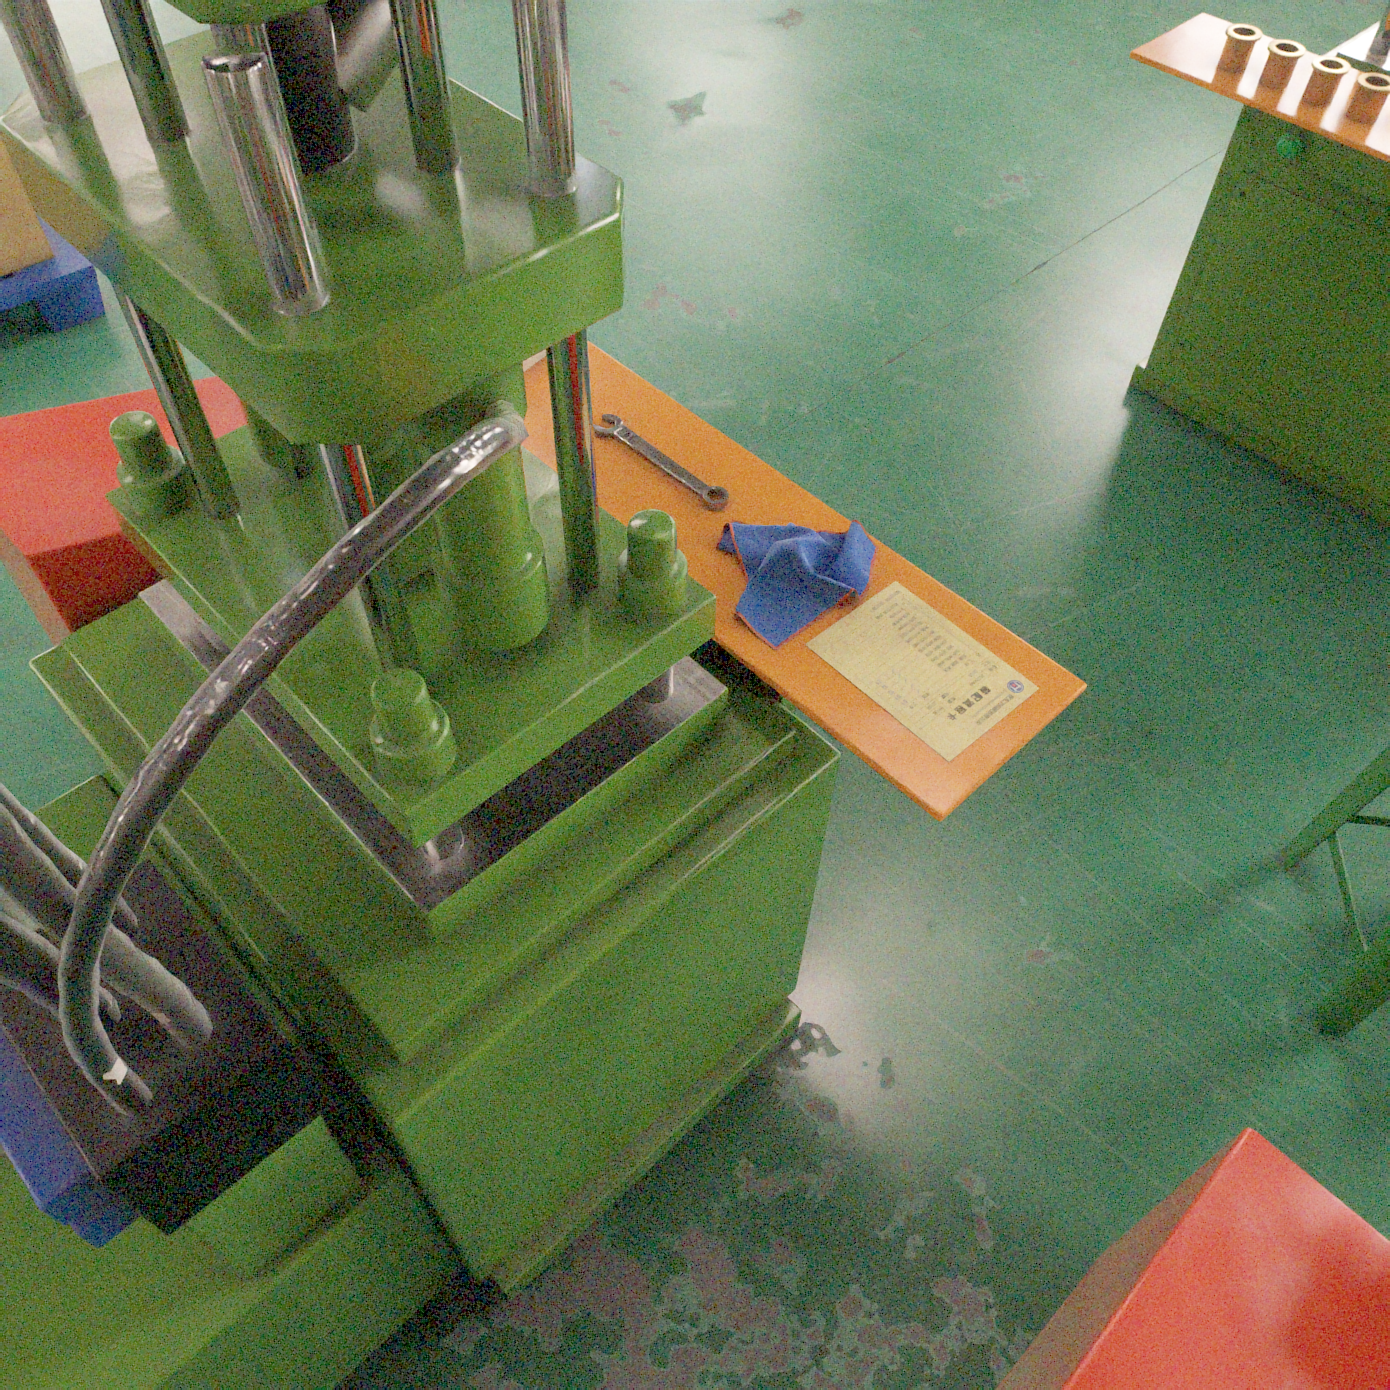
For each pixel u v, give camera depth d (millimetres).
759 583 1370
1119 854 2096
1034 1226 1716
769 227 3315
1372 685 2336
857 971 1955
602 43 3993
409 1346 1613
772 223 3328
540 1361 1603
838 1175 1756
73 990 763
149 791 686
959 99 3782
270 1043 941
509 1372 1595
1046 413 2835
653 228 3305
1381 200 2103
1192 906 2035
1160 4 4229
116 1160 885
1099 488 2676
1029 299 3119
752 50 3974
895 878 2061
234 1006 960
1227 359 2645
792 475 2691
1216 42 2263
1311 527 2607
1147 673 2349
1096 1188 1749
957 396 2870
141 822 692
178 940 994
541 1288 1658
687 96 3773
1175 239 3302
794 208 3377
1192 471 2714
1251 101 2126
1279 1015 1916
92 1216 956
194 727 674
